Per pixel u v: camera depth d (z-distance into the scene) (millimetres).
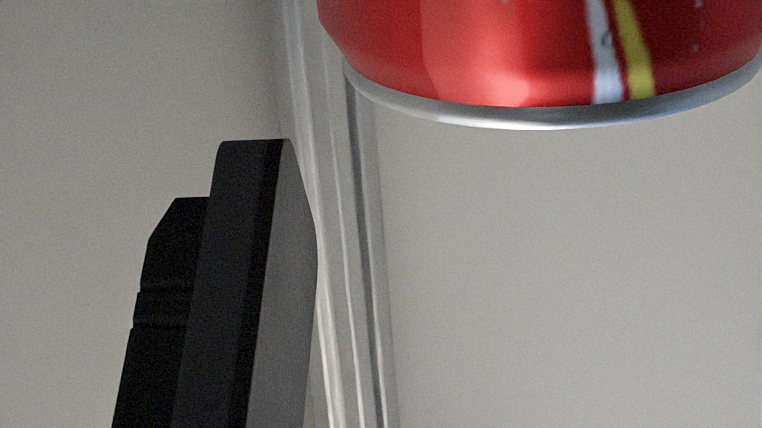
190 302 113
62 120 541
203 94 619
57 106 537
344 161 668
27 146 526
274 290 112
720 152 574
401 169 691
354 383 726
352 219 686
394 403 765
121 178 580
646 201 608
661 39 140
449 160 669
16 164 523
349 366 722
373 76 158
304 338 126
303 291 126
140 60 576
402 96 155
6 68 509
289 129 672
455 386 735
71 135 547
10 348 539
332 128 655
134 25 568
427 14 143
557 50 139
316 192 693
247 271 109
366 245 709
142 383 108
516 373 703
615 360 659
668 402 650
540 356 688
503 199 658
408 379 756
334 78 646
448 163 670
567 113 146
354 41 154
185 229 118
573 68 140
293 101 662
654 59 141
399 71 151
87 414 588
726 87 152
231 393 102
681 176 591
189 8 598
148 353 110
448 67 145
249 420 101
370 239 707
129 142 580
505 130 639
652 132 591
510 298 683
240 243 111
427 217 694
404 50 147
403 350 748
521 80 143
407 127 676
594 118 146
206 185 634
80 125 551
